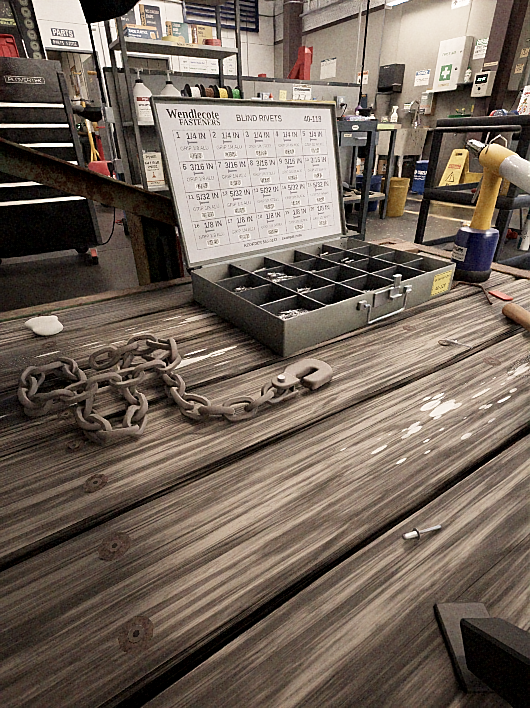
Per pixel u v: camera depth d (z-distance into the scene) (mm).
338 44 6615
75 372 529
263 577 293
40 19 5991
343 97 3807
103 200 752
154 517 340
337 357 582
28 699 231
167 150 710
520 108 2201
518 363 560
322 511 344
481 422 447
